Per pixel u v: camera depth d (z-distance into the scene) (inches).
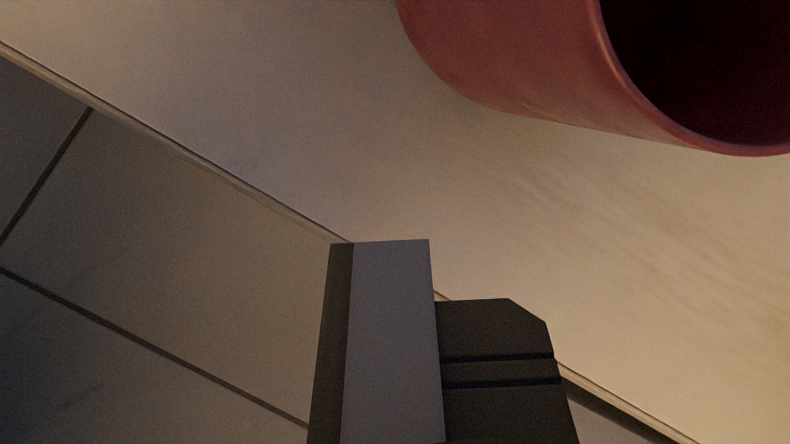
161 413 46.37
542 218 15.87
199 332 46.37
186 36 14.20
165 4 14.08
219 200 45.89
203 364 46.59
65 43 13.81
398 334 3.47
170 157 45.12
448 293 15.63
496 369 3.63
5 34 13.61
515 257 15.84
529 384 3.56
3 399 44.54
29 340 44.53
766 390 17.28
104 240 44.83
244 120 14.54
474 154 15.47
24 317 44.36
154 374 46.08
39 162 43.75
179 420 46.61
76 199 44.33
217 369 46.78
